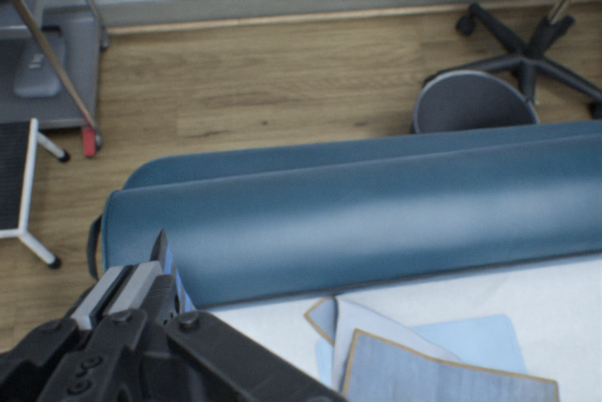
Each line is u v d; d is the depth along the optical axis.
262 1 1.587
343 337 0.528
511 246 0.535
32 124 1.244
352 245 0.515
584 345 0.545
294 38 1.635
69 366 0.101
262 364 0.101
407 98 1.549
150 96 1.533
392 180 0.536
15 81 1.361
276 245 0.508
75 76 1.416
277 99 1.538
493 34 1.533
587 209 0.533
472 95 1.324
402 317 0.554
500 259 0.544
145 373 0.123
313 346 0.539
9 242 1.337
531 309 0.560
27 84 1.353
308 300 0.559
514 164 0.547
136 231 0.503
